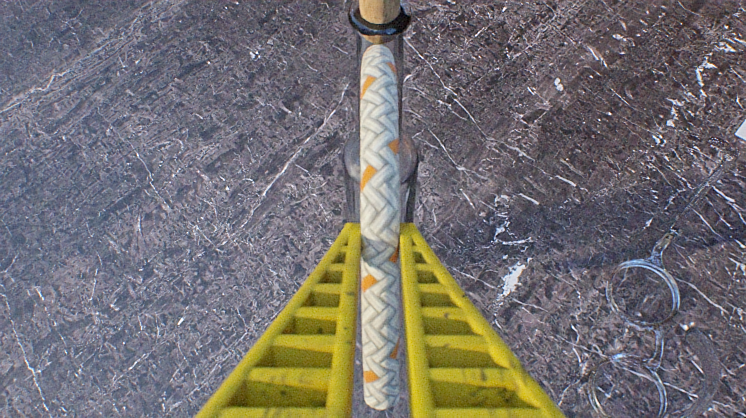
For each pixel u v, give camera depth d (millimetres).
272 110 510
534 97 513
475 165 481
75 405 395
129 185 476
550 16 558
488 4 567
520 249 445
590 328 416
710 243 445
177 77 528
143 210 465
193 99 516
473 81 522
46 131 502
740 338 411
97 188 475
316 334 132
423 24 555
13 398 398
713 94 512
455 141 492
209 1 573
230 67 533
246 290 432
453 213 460
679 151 485
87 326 421
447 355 120
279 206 465
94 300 430
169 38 551
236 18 562
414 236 172
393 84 185
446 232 452
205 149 491
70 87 524
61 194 472
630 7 562
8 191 474
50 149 493
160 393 398
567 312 421
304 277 436
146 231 456
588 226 453
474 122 501
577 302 425
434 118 503
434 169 479
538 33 548
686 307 422
